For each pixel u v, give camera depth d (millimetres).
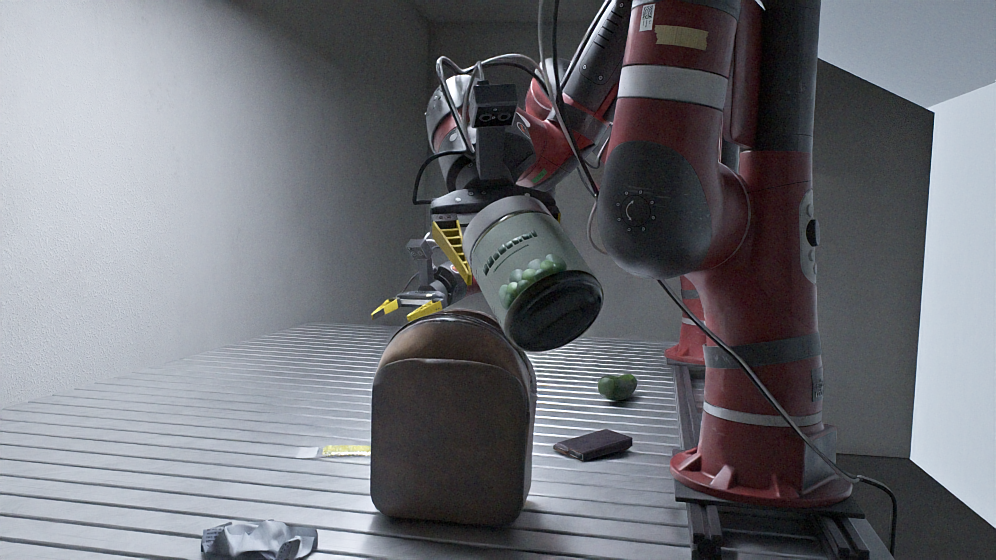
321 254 3177
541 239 692
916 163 4423
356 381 1680
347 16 3361
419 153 4649
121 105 1874
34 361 1627
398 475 911
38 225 1622
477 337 883
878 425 4554
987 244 3722
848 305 4532
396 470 911
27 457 1108
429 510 910
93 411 1369
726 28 780
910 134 4417
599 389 1521
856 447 4581
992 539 3382
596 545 863
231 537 801
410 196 4488
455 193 840
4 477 1024
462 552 835
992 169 3703
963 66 3726
